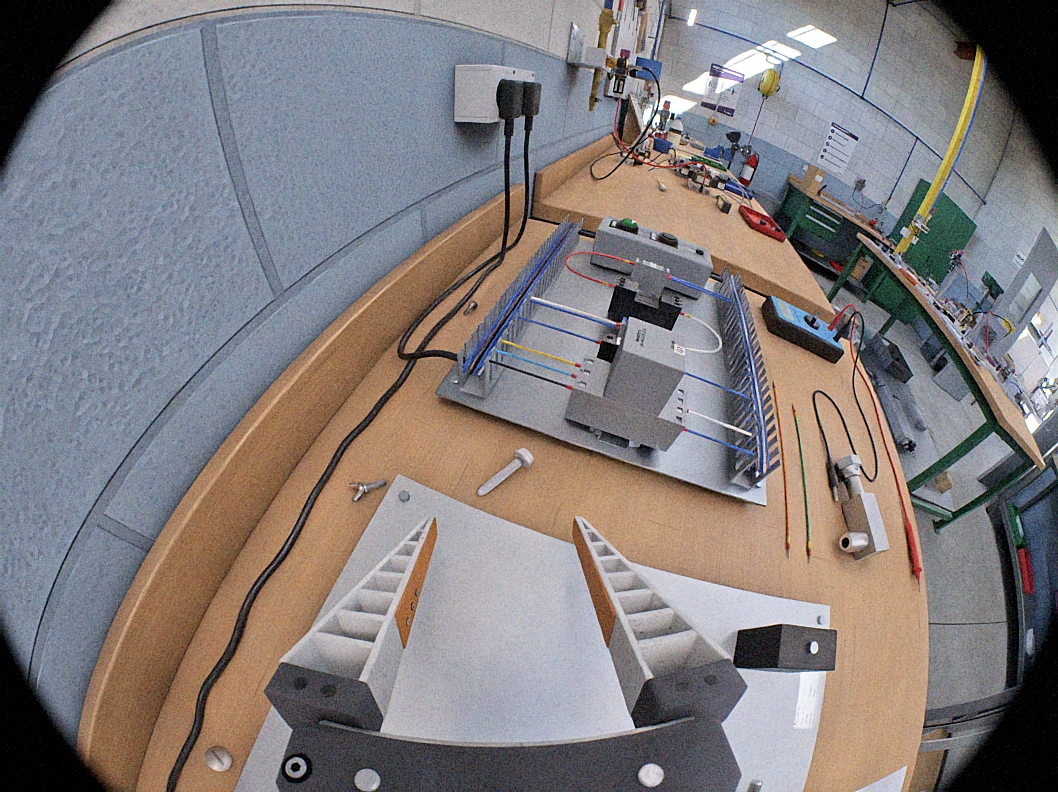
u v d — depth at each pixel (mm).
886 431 347
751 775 112
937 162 1549
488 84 263
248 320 184
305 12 97
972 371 696
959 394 1969
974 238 1640
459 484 264
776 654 137
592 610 200
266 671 148
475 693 159
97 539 87
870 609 191
